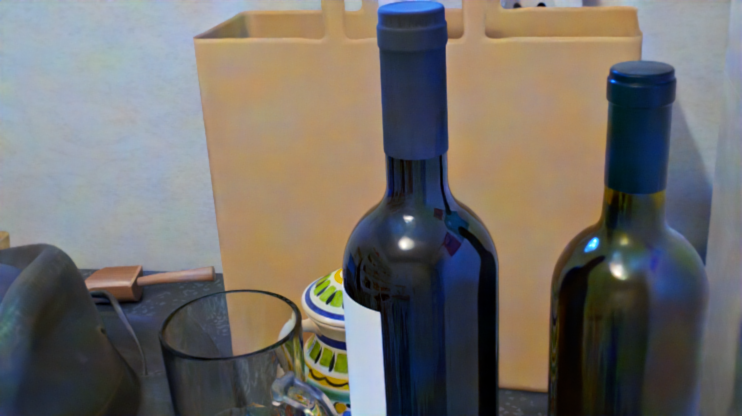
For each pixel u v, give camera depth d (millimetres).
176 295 869
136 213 908
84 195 911
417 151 401
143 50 840
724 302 688
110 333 785
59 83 868
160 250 920
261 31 742
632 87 394
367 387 435
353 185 658
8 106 887
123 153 885
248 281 710
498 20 694
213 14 815
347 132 643
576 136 607
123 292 842
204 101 658
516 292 661
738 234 645
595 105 596
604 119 598
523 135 615
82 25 841
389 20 383
